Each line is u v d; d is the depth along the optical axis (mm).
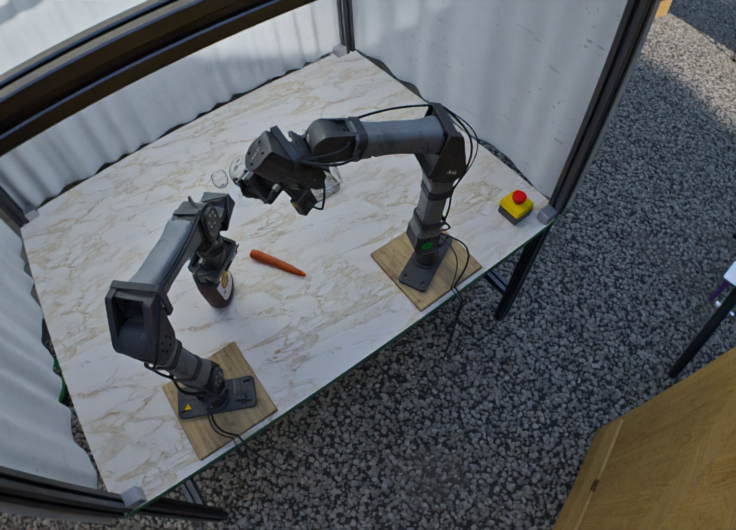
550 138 1186
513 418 1678
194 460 989
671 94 2618
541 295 1942
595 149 1092
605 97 913
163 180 1453
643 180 2249
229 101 1743
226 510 1561
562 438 1621
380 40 1638
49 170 1399
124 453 1001
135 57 317
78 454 956
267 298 1201
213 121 1590
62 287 1259
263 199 873
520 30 1076
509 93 1244
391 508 1540
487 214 1300
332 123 766
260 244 1293
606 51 898
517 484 1549
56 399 1068
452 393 1748
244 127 1559
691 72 2744
